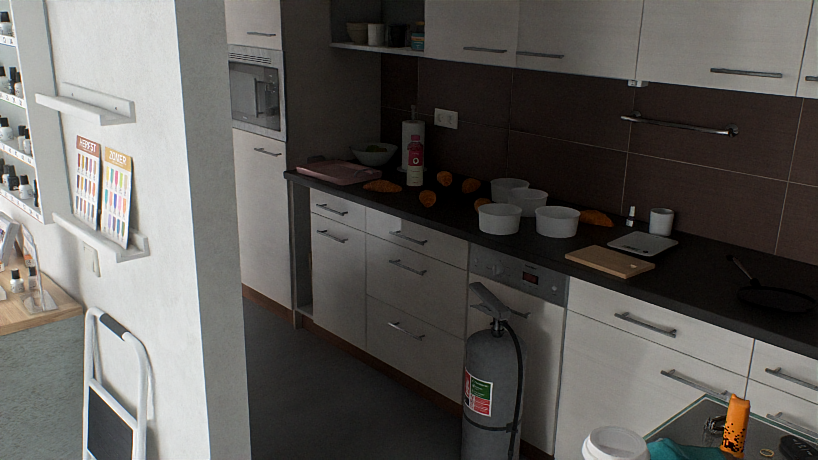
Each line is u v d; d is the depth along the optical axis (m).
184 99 1.397
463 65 3.430
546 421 2.667
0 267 2.283
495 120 3.352
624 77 2.443
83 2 1.654
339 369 3.501
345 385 3.361
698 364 2.174
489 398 2.426
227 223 1.525
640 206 2.892
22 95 1.973
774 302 2.129
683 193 2.748
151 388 1.828
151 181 1.578
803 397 1.967
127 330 1.858
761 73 2.082
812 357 1.909
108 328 1.980
